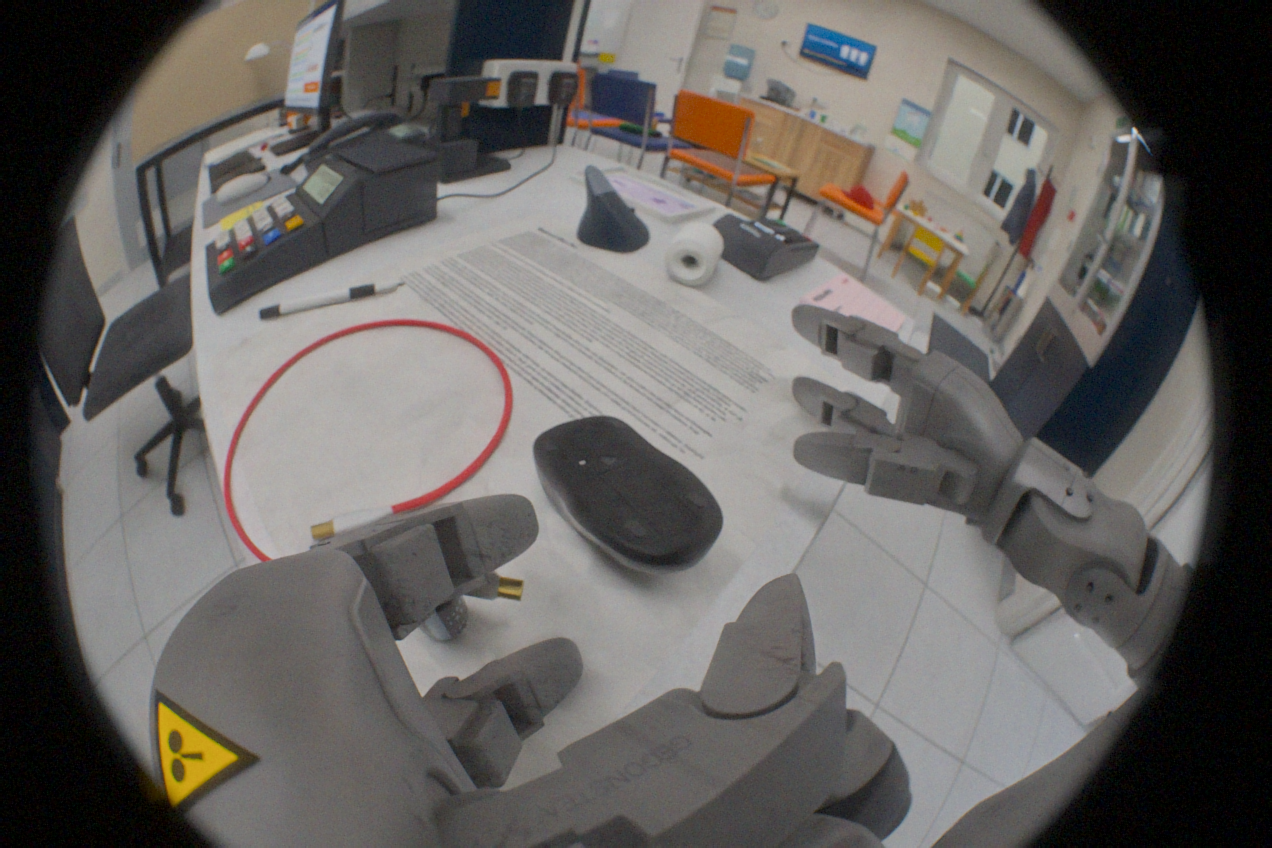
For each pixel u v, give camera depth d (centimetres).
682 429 28.7
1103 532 9.8
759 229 44.7
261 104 99.1
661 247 46.8
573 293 37.1
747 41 321.0
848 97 297.6
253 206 42.9
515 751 10.3
